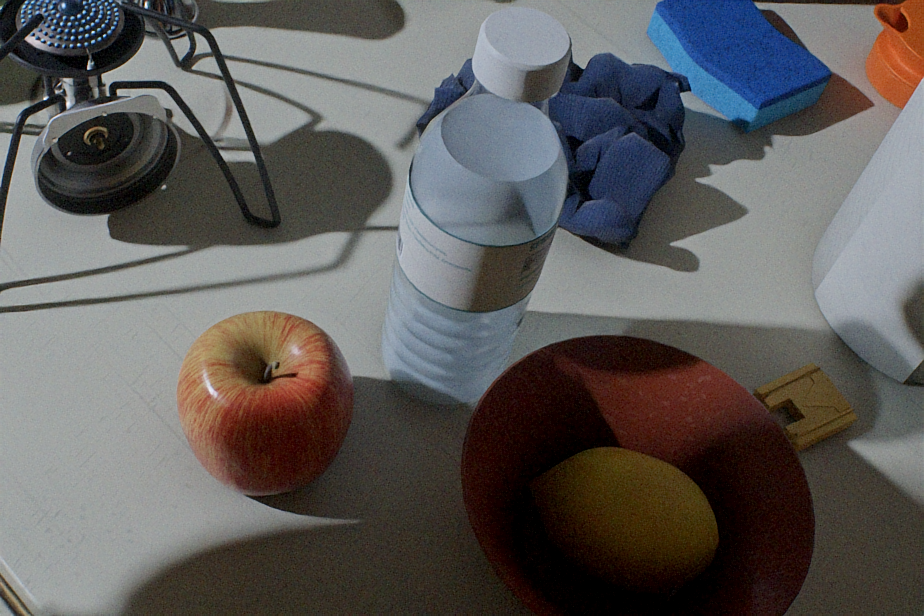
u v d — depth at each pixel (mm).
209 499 510
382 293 591
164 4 664
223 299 573
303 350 487
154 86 546
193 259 585
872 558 546
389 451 538
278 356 491
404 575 503
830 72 712
